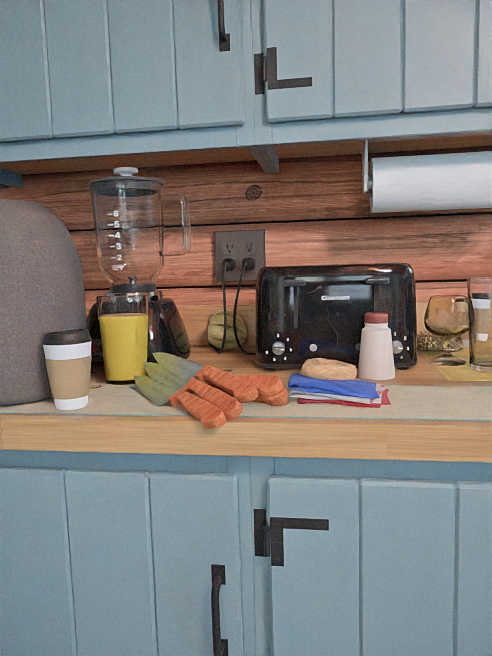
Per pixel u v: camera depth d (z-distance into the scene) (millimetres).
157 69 940
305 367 881
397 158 1022
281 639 720
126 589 747
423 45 869
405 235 1232
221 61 921
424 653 691
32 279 750
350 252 1254
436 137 1050
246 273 1269
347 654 708
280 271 953
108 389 866
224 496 708
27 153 1017
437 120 899
